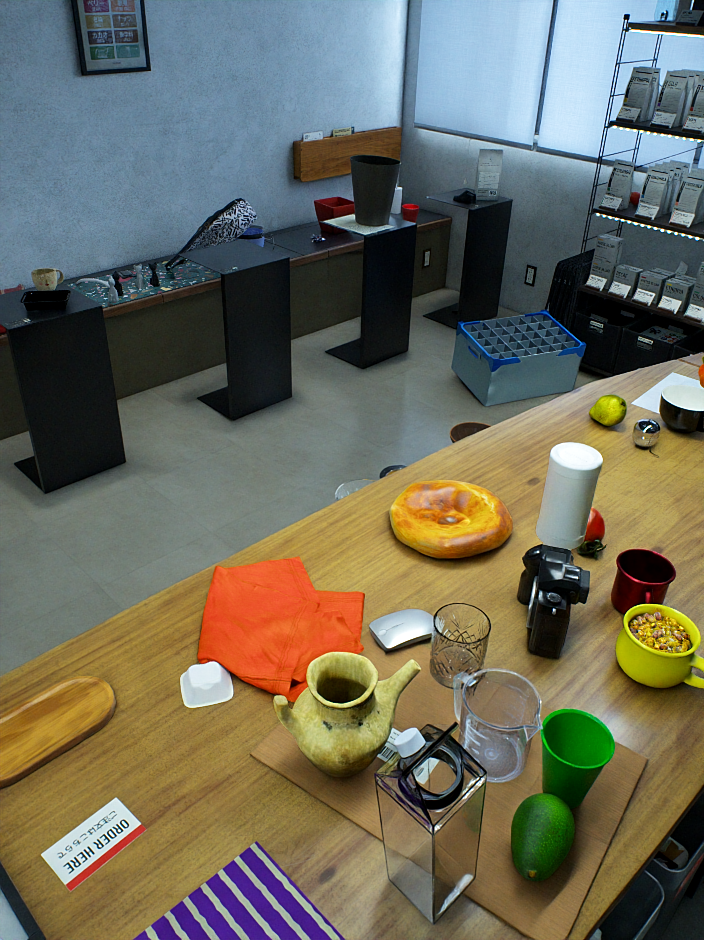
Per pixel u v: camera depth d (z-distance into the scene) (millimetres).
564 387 3971
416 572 1326
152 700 1084
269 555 1354
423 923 842
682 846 1645
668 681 1103
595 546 1361
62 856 893
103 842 908
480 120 4521
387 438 3568
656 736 1055
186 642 1178
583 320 4066
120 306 3602
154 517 3022
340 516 1454
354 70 4584
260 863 892
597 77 3948
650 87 3519
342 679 978
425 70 4666
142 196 3977
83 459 3183
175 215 4153
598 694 1114
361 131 4801
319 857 901
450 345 4455
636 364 3940
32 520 2987
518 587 1270
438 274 5148
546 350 3870
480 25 4305
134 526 2972
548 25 4032
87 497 3122
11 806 945
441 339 4523
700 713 1090
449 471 1593
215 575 1277
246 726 1052
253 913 846
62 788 967
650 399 1882
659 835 935
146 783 976
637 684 1131
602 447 1688
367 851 909
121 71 3629
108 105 3671
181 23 3754
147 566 2780
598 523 1362
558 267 4060
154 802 954
